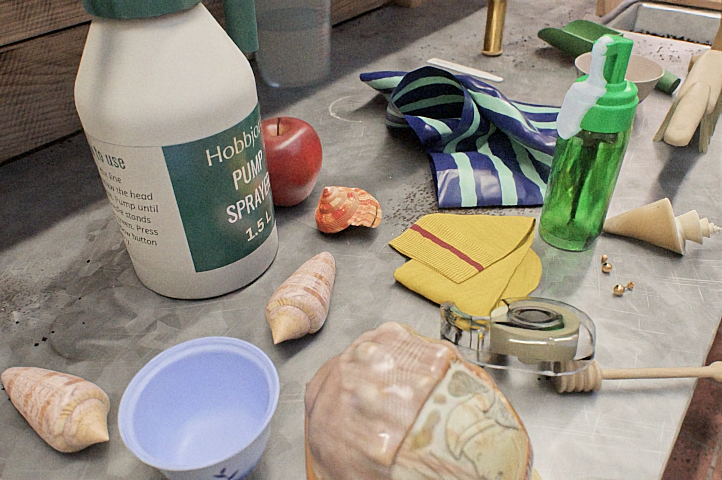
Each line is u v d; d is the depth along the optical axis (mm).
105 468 323
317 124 663
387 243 480
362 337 302
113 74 333
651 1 1022
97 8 322
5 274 462
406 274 429
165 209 375
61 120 639
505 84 740
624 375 349
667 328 395
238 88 363
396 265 457
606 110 384
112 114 337
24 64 587
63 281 453
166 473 276
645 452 321
